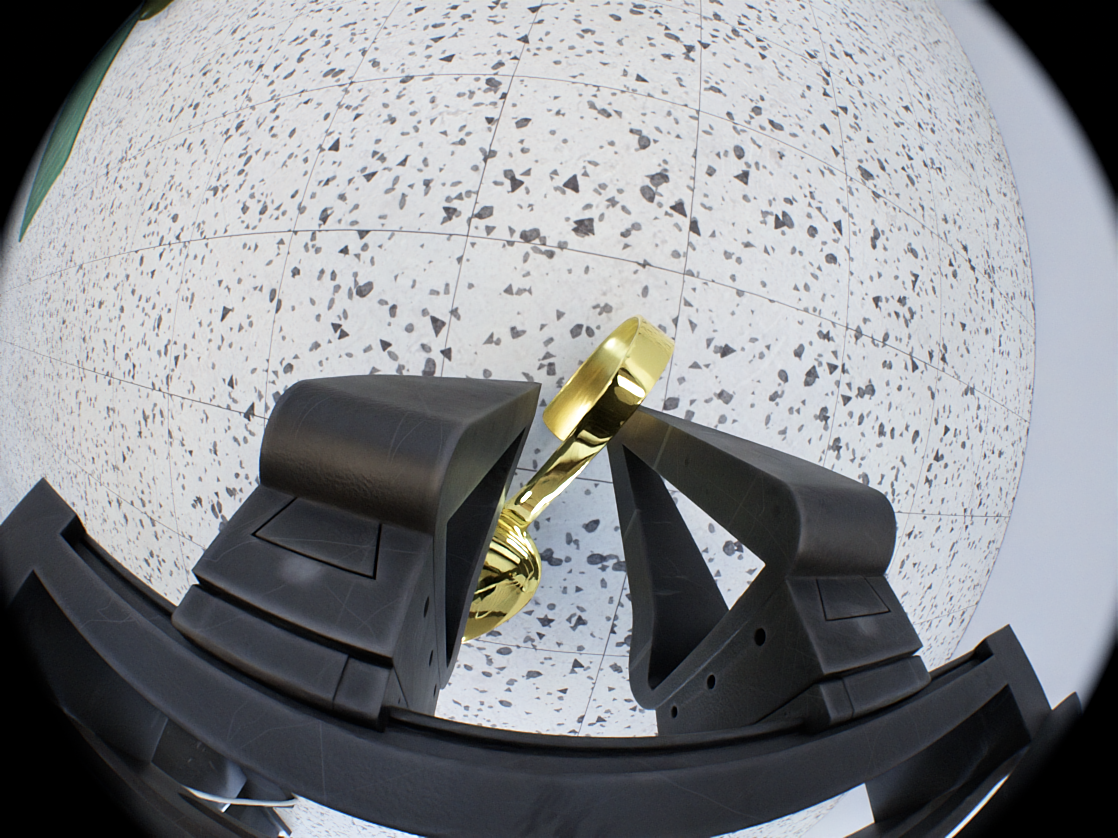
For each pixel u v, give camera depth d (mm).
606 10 96
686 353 115
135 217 93
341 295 108
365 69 95
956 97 98
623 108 103
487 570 118
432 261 108
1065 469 91
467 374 113
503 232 108
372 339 110
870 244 112
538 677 127
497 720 130
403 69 97
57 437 102
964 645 141
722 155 107
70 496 108
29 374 91
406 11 91
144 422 108
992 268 115
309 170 101
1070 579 67
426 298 109
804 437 120
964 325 118
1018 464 132
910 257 113
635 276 111
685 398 116
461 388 57
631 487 84
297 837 159
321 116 97
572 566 122
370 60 95
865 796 148
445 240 107
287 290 106
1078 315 77
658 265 111
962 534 133
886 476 124
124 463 109
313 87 95
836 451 121
